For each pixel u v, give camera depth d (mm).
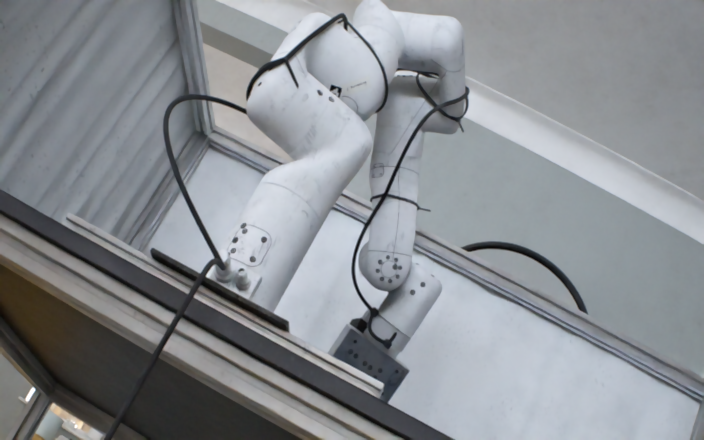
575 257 2662
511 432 2019
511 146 2799
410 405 2031
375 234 1310
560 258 2657
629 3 2168
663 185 2702
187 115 2165
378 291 2133
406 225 1311
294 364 871
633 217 2729
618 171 2747
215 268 937
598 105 2569
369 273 1324
